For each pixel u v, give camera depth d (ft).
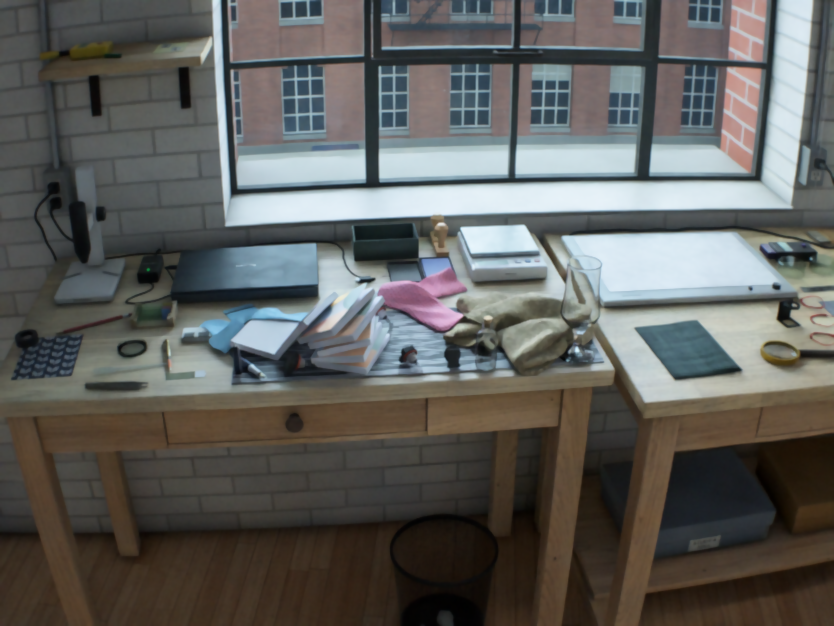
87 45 6.145
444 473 8.770
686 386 5.533
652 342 5.995
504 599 7.993
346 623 7.719
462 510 9.006
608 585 7.209
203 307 6.445
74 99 6.734
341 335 5.569
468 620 7.746
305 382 5.573
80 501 8.447
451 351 5.674
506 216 7.653
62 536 5.929
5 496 8.328
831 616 7.541
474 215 7.615
